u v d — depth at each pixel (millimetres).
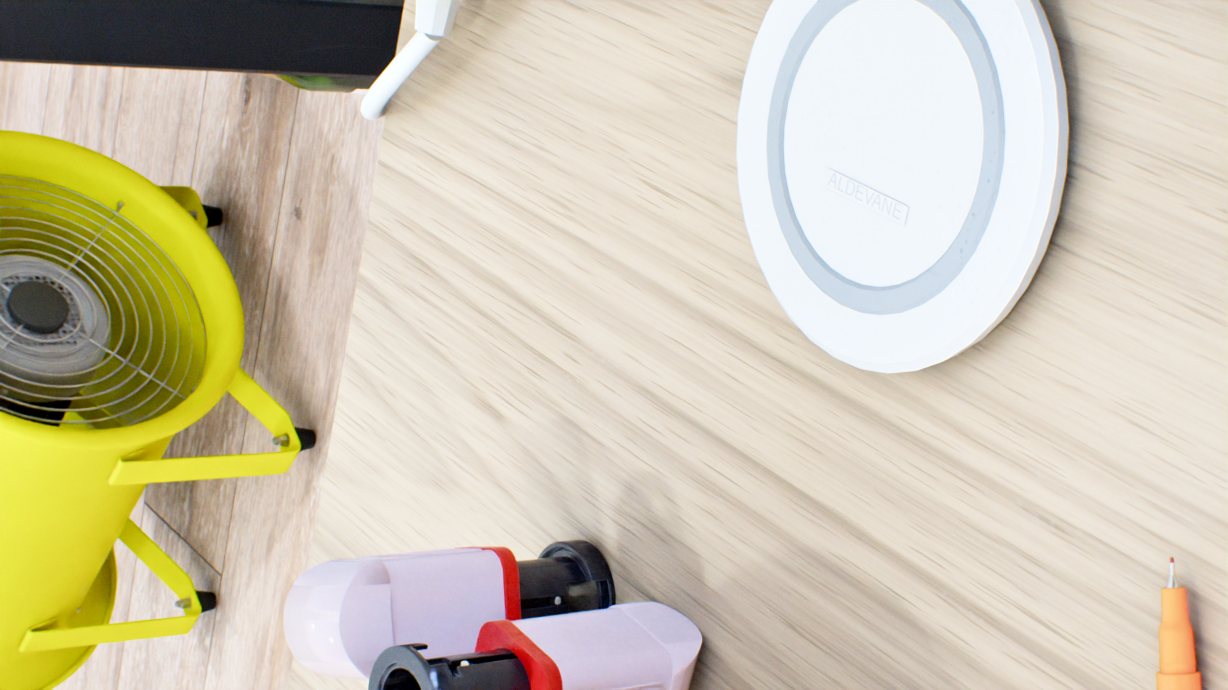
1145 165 454
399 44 664
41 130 2652
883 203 498
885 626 515
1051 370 475
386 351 675
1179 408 449
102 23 737
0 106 2740
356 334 687
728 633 557
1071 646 472
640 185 579
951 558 498
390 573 556
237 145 2290
